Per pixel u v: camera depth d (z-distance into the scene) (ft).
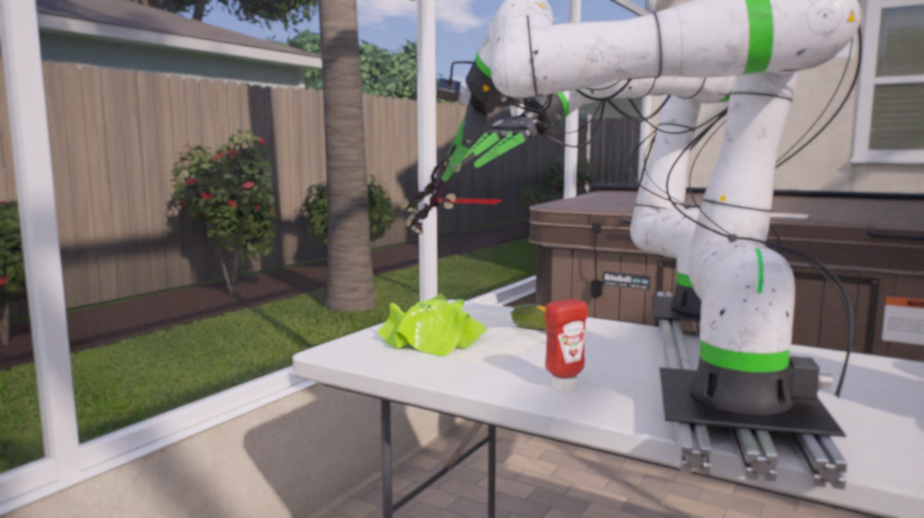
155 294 18.300
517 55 3.416
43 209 4.753
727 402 3.476
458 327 5.014
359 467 7.933
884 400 4.030
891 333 7.547
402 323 4.985
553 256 9.577
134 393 10.843
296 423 6.974
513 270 21.784
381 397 4.688
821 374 3.535
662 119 6.028
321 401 7.273
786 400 3.477
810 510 7.402
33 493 4.839
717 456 3.366
